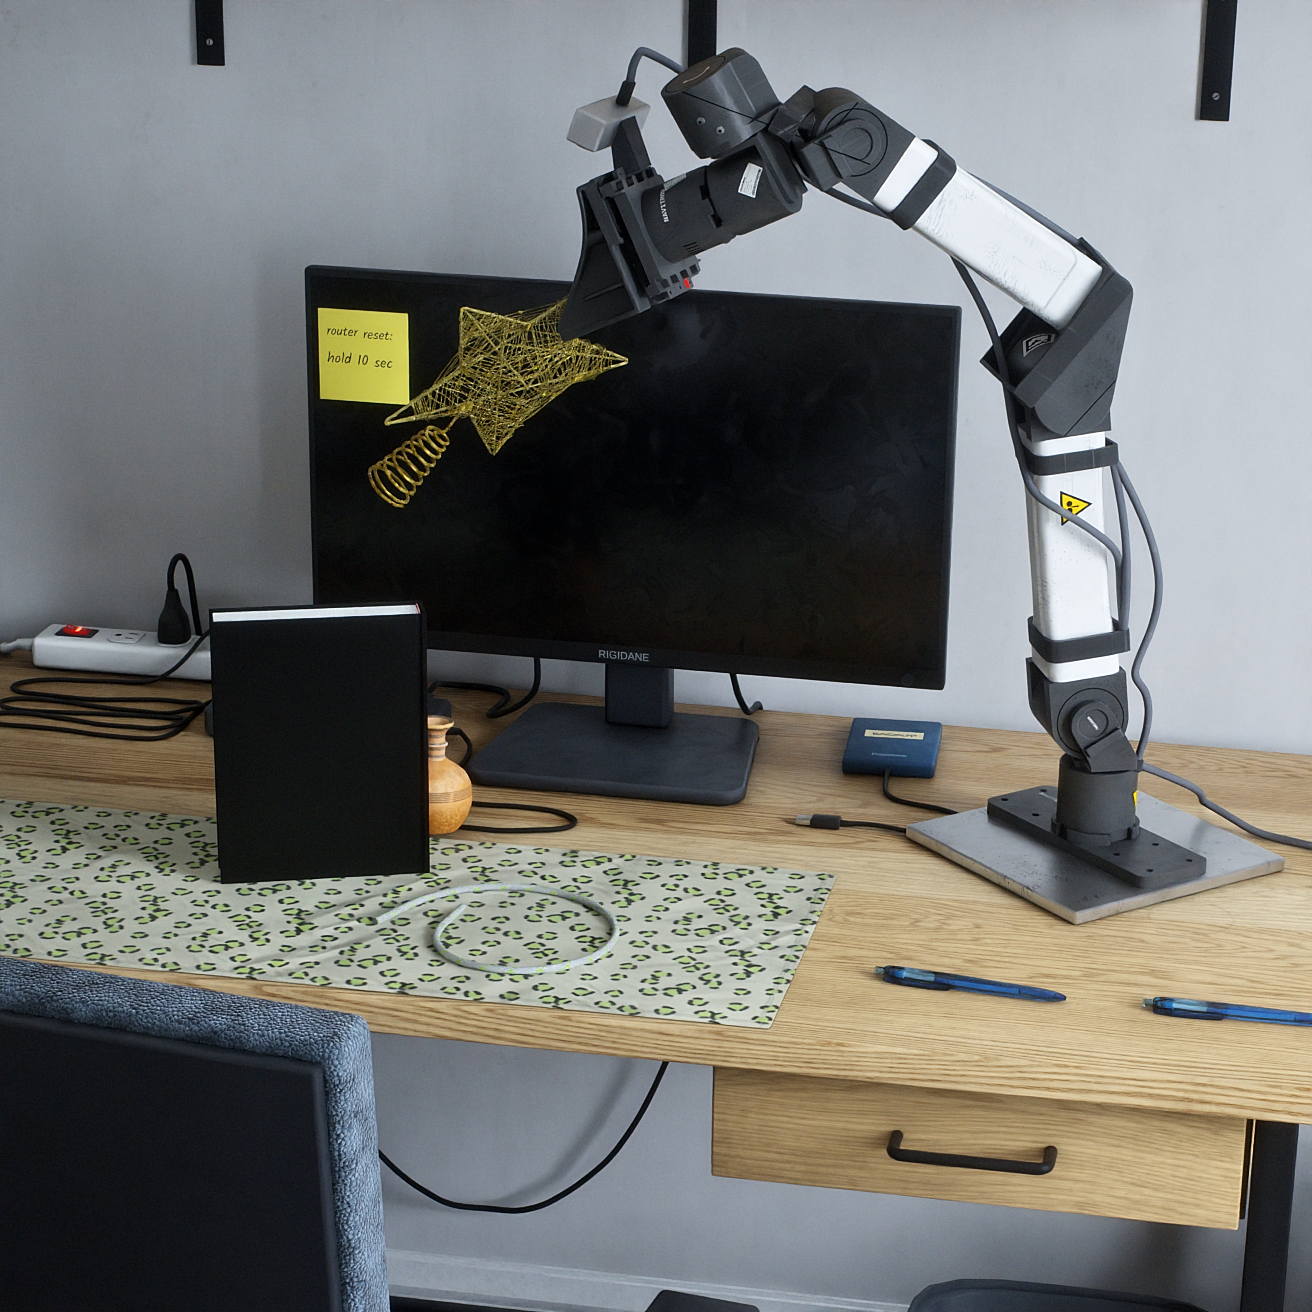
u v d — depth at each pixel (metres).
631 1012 2.439
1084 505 2.613
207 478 3.106
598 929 2.578
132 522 3.134
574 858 2.710
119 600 3.164
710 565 2.843
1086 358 2.548
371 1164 1.829
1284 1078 2.368
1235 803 2.864
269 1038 1.784
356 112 2.962
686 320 2.773
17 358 3.096
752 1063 2.420
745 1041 2.415
